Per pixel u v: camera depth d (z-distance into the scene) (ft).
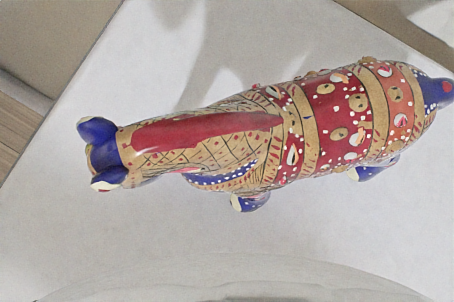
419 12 1.164
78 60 2.517
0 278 1.025
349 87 0.863
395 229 1.087
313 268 0.307
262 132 0.809
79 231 1.046
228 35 1.116
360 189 1.092
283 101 0.853
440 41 1.206
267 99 0.850
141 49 1.100
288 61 1.117
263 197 0.997
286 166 0.857
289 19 1.129
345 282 0.297
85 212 1.051
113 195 1.059
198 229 1.061
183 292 0.164
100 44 1.098
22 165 1.057
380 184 1.096
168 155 0.758
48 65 2.813
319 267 0.311
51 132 1.067
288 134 0.838
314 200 1.084
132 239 1.051
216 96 1.098
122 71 1.092
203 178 0.864
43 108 3.418
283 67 1.115
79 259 1.039
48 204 1.049
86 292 0.298
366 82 0.865
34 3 2.204
